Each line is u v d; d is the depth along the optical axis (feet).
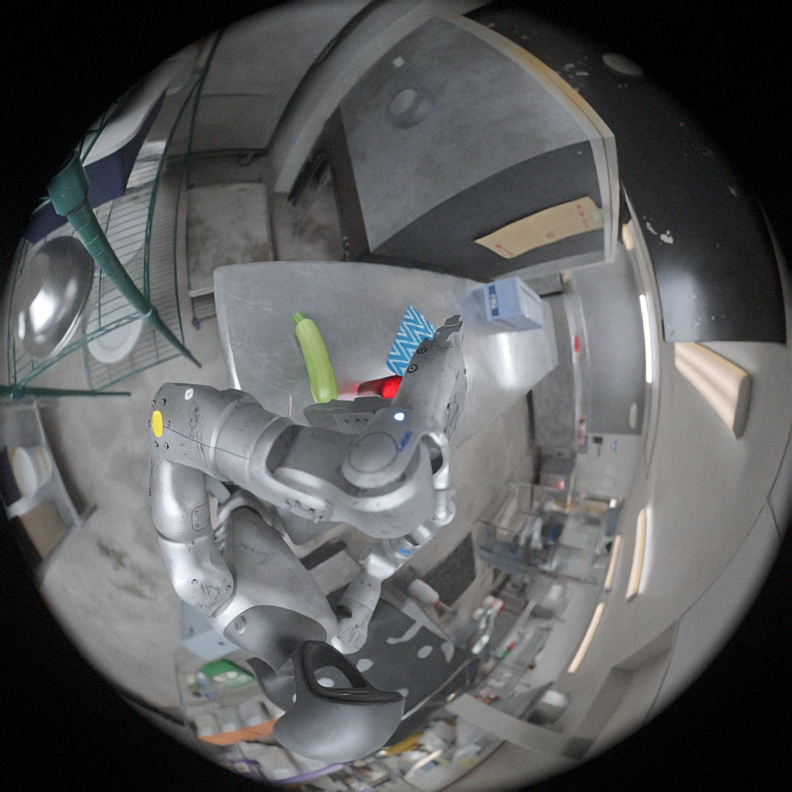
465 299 2.672
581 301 9.507
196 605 0.376
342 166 1.990
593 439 10.911
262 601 0.577
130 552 1.629
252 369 1.224
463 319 2.624
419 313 2.120
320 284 1.493
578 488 12.565
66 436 1.017
